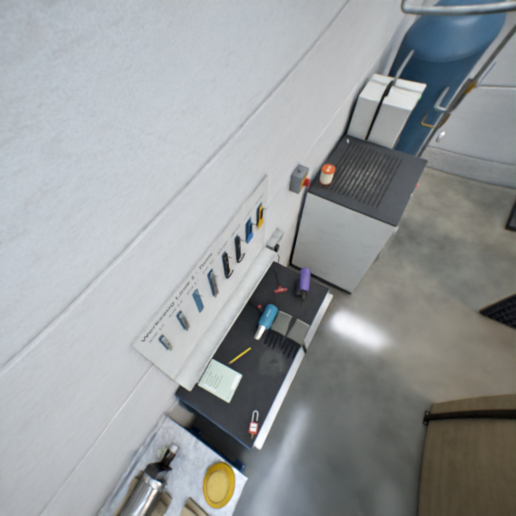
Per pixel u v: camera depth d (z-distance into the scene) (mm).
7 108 447
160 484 1434
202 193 970
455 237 3355
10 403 693
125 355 1006
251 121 1053
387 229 2089
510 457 1733
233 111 925
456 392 2586
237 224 1315
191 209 954
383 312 2924
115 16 520
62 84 486
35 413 771
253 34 855
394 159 2342
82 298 715
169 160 762
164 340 1134
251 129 1078
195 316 1365
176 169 802
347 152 2391
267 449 2375
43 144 495
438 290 3040
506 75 3063
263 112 1104
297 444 2390
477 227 3417
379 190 2182
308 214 2385
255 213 1461
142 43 572
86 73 508
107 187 632
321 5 1159
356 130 2474
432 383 2614
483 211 3526
